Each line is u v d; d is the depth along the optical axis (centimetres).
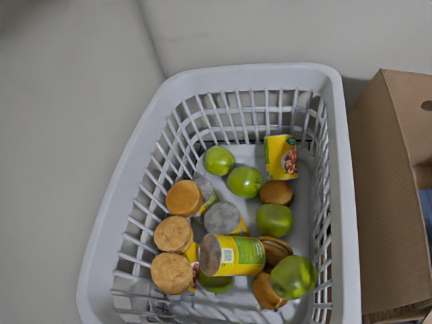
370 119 44.7
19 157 19.9
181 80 52.5
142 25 44.8
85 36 28.8
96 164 37.6
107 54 36.0
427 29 48.3
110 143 41.4
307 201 63.8
